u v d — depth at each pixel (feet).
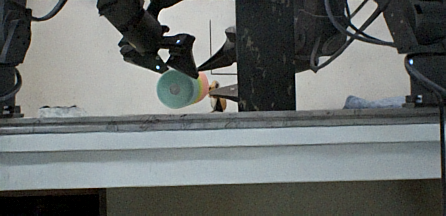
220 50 5.015
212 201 7.245
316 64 4.893
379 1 3.970
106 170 3.667
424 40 3.782
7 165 3.662
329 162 3.680
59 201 8.948
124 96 6.983
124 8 4.675
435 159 3.686
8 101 3.713
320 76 6.995
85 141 3.634
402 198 7.298
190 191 7.239
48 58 6.991
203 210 7.242
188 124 3.680
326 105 6.995
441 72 3.692
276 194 7.263
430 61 3.699
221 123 3.681
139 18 4.770
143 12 4.785
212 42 7.002
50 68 6.990
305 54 4.651
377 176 3.683
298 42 4.673
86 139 3.634
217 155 3.674
